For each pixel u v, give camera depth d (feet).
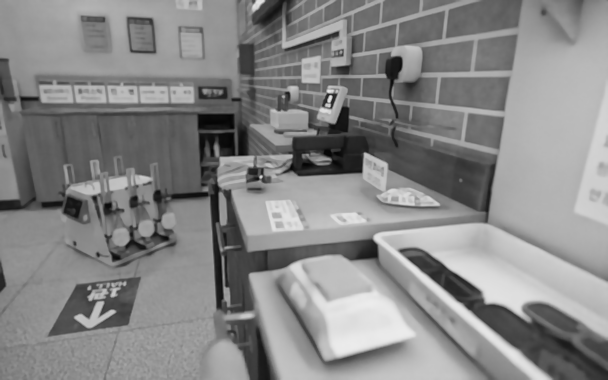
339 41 4.186
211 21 12.764
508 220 2.088
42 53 11.686
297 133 4.719
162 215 9.063
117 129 11.373
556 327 1.375
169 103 13.026
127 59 12.376
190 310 6.550
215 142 12.920
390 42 3.275
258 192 2.577
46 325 6.086
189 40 12.713
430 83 2.760
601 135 1.580
